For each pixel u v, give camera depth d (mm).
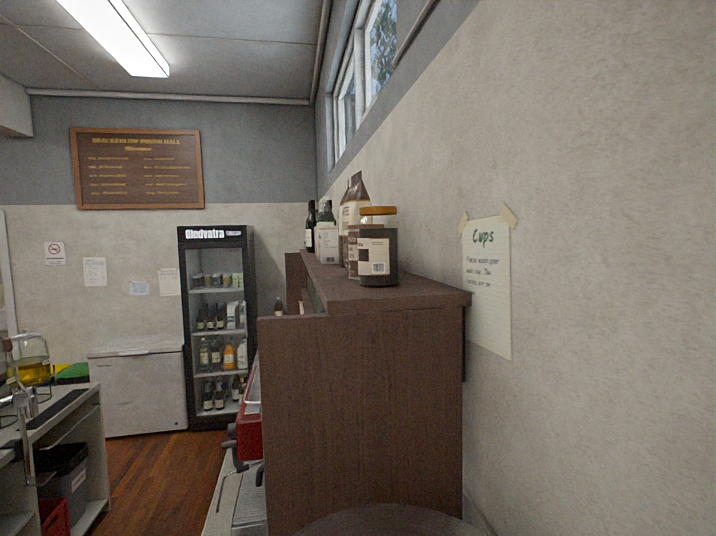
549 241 445
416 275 906
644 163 322
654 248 316
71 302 3796
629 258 340
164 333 3985
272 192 4066
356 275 845
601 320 374
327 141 2956
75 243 3757
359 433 623
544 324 460
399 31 987
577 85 392
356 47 1947
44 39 2695
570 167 407
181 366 3471
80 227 3753
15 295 3699
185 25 2561
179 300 3985
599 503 386
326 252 1300
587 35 377
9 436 1815
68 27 2551
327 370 604
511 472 545
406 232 999
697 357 286
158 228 3887
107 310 3864
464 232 659
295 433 603
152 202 3835
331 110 2941
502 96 529
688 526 297
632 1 327
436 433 649
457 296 635
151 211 3861
